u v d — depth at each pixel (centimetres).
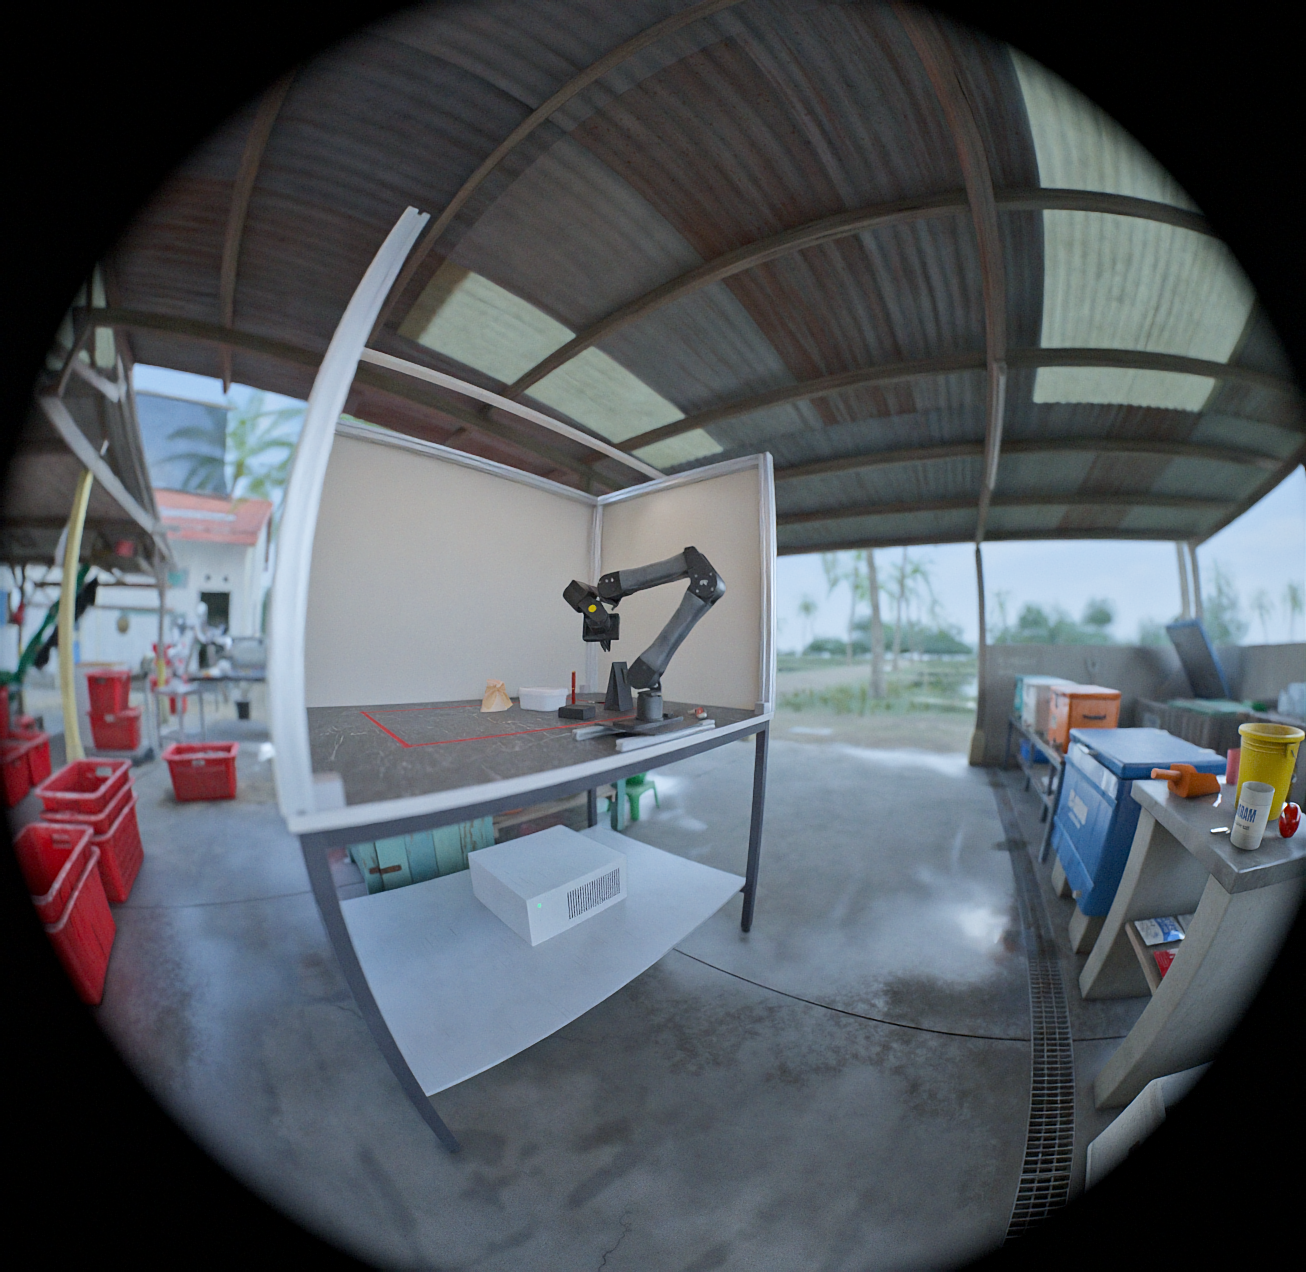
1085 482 190.5
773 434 245.0
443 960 79.5
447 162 58.1
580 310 146.5
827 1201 23.4
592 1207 25.6
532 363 182.6
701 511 156.9
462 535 137.9
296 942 80.3
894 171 57.6
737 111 49.0
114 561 151.9
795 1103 54.2
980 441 196.7
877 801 265.9
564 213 91.4
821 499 334.5
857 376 166.0
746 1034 81.3
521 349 171.5
